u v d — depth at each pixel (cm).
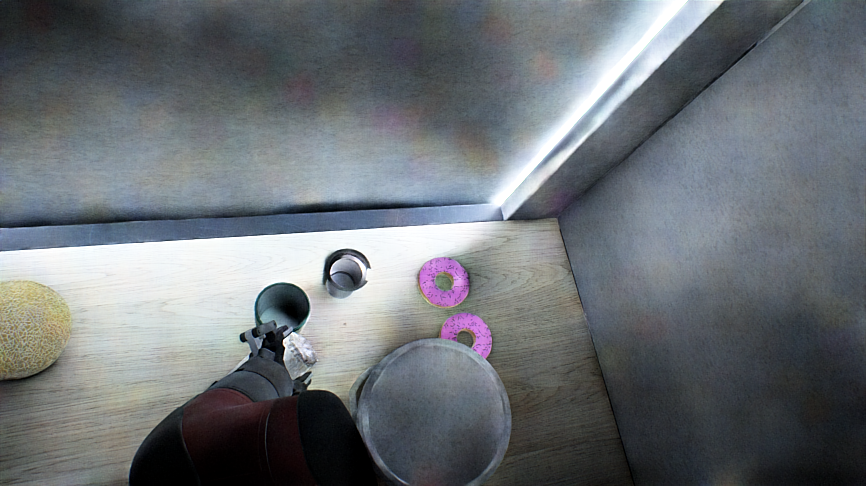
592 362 121.7
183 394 96.5
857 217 70.7
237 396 59.6
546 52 83.4
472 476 86.1
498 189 125.8
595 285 121.4
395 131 95.6
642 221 106.6
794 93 77.2
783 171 79.5
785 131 78.8
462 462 86.1
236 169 97.2
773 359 82.9
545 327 121.7
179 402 95.9
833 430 75.3
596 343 122.4
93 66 69.0
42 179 89.0
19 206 94.9
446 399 89.1
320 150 96.6
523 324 120.4
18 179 87.7
